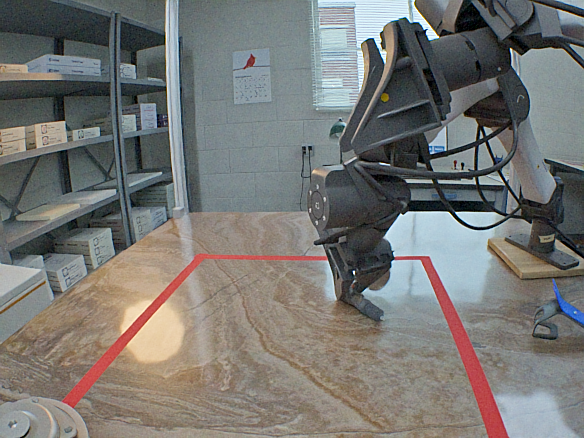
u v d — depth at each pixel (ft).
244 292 2.024
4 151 3.476
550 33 0.734
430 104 0.937
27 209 5.292
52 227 4.324
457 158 8.828
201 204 10.185
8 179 4.768
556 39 0.730
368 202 1.338
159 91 8.504
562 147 8.172
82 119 6.749
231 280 2.179
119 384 1.235
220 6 8.460
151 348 1.492
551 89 7.758
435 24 1.080
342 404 1.155
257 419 1.100
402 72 0.956
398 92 0.970
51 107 5.703
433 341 1.464
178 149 3.517
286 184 9.687
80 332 1.575
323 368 1.360
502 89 1.423
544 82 7.746
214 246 2.769
